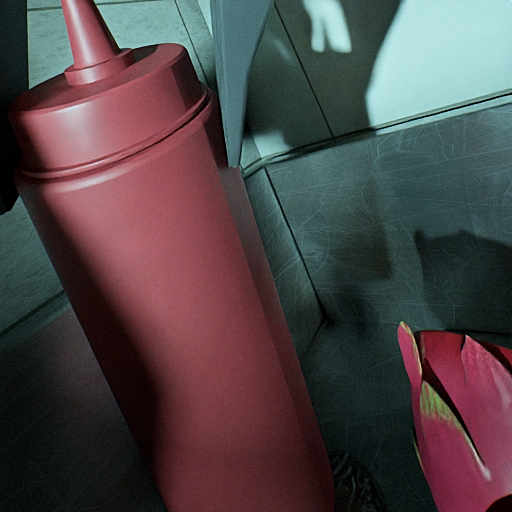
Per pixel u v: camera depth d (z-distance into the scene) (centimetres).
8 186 9.0
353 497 18.2
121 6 35.6
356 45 32.2
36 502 17.5
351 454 20.5
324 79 34.5
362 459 21.4
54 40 29.7
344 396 25.8
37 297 22.7
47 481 18.0
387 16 30.3
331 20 33.3
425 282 28.1
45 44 29.1
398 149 28.0
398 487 19.4
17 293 22.1
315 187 33.0
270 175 35.9
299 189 34.0
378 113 31.8
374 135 29.4
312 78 35.3
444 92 28.4
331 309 33.6
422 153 27.0
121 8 35.5
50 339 20.2
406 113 30.4
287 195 35.0
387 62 30.8
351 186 30.8
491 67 26.4
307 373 29.1
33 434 18.3
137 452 20.9
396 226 28.9
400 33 29.8
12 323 21.5
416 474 19.6
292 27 35.9
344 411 24.7
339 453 20.5
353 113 33.2
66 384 19.9
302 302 33.1
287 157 35.1
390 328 30.0
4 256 22.4
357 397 25.3
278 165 35.2
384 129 29.9
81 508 18.5
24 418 18.3
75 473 18.8
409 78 29.9
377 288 30.6
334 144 32.2
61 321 20.8
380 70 31.2
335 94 34.0
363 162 29.9
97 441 19.9
